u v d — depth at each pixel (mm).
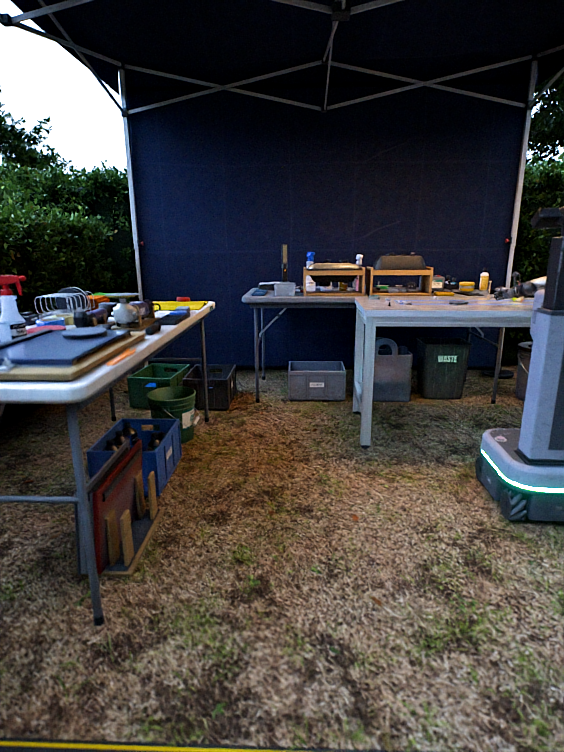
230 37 3116
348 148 3532
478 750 1012
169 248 3774
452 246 3685
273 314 3885
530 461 1789
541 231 3906
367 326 2356
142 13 2987
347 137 3512
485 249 3684
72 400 1092
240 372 4093
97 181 3848
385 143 3513
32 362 1183
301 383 3274
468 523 1838
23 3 2275
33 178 4102
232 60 3334
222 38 3132
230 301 3871
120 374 1319
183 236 3747
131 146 3589
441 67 3383
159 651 1267
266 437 2685
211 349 3989
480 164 3524
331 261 3754
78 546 1503
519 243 3937
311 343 3938
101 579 1544
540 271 3954
